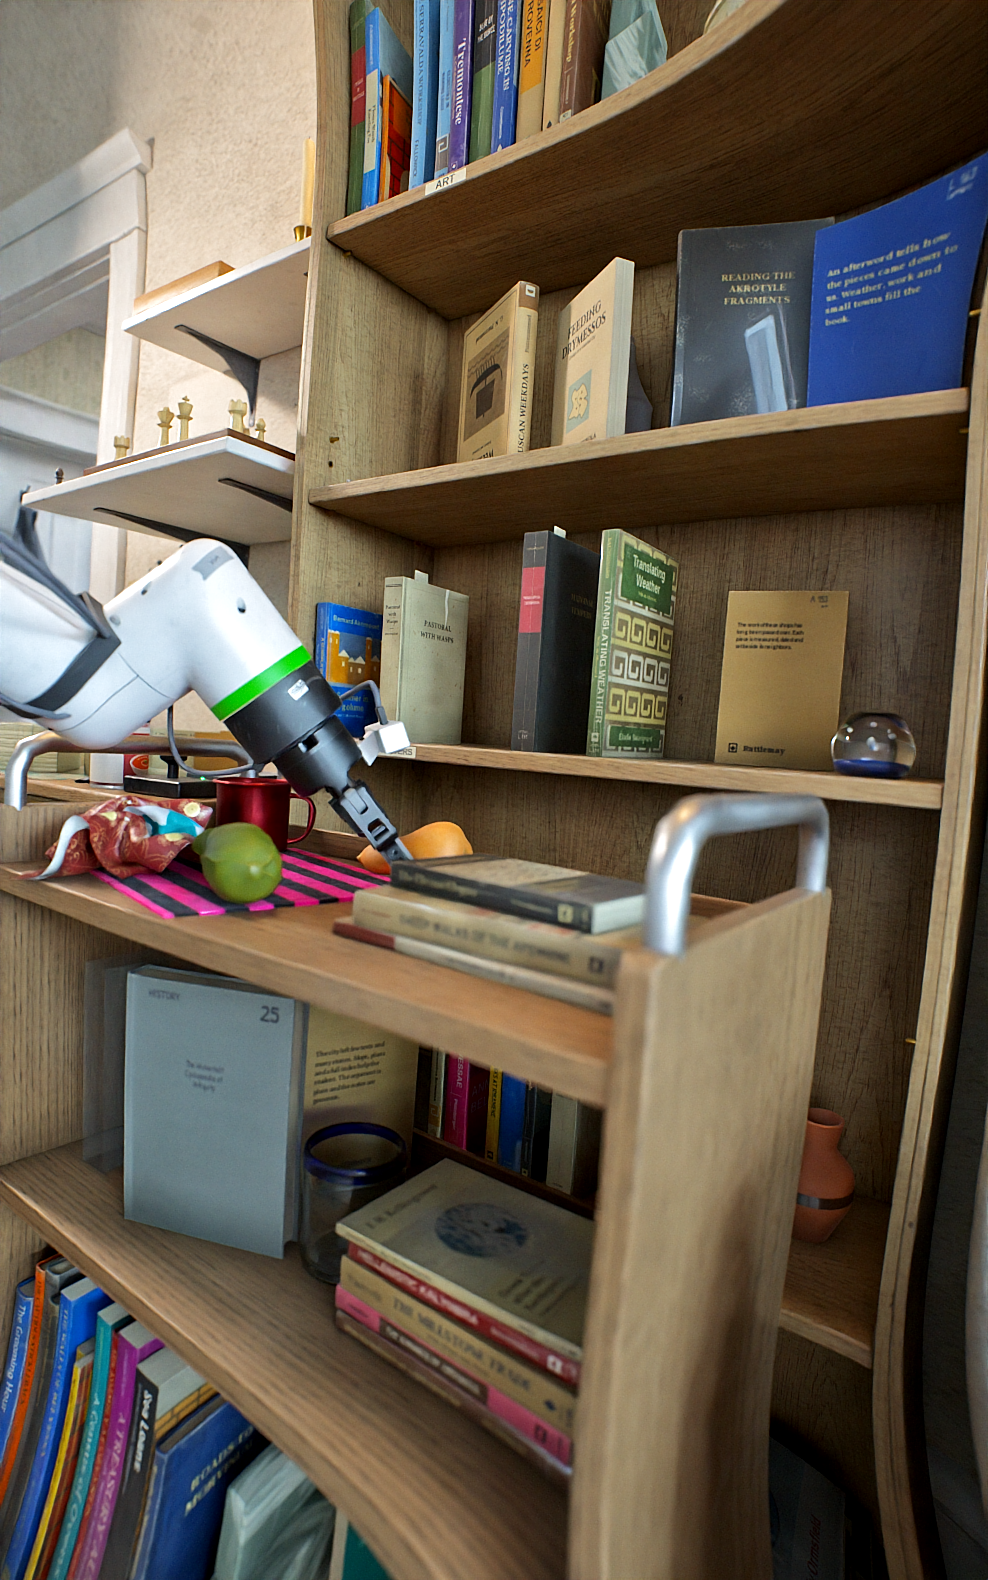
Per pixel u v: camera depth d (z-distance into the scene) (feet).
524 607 2.905
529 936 1.632
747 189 2.879
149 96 5.654
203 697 2.377
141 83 5.689
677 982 1.273
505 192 2.987
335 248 3.416
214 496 4.022
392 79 3.326
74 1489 2.372
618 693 2.820
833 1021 3.100
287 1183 2.314
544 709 2.936
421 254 3.451
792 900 1.830
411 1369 1.839
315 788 2.454
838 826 3.074
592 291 2.917
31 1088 2.660
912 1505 2.212
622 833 3.586
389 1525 1.531
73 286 6.539
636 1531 1.364
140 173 5.734
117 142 5.662
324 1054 2.618
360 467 3.680
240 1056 2.260
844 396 2.473
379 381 3.723
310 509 3.464
